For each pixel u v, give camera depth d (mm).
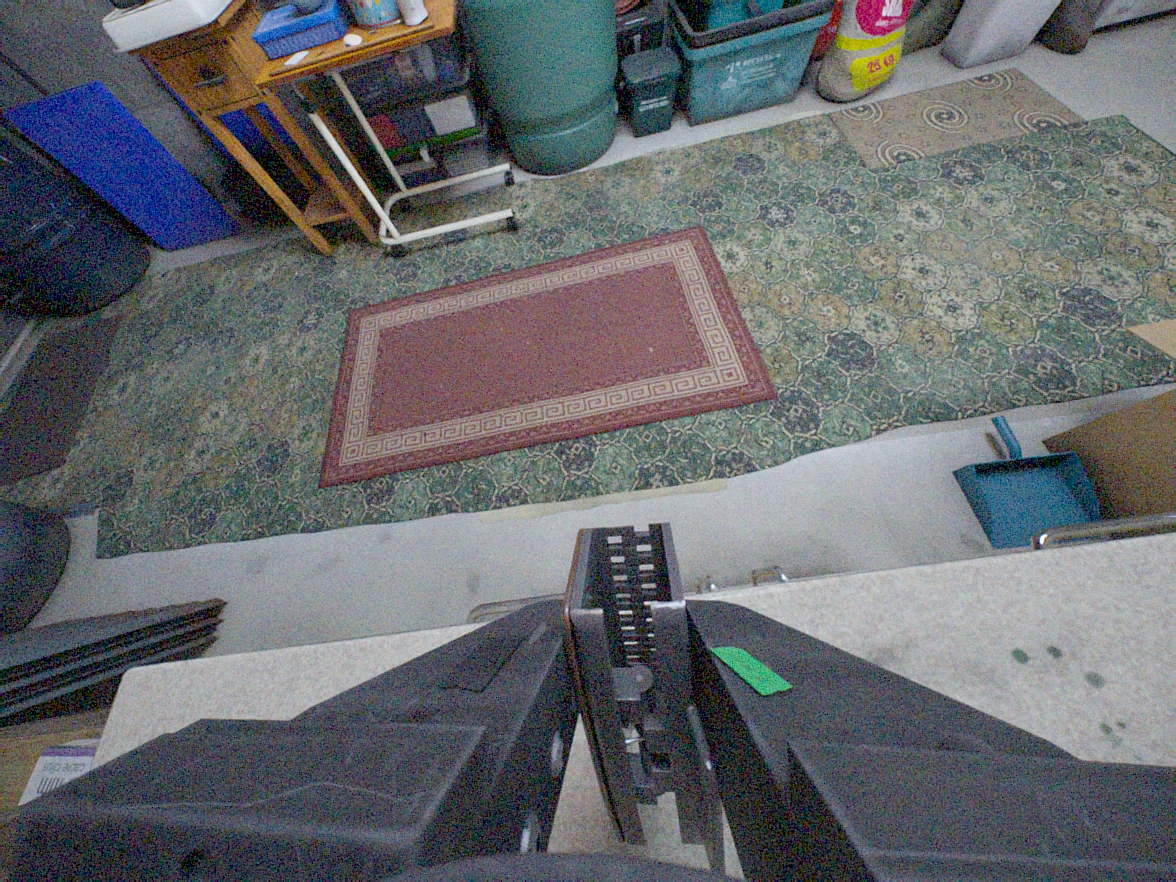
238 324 1614
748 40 1391
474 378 1267
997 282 1098
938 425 964
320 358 1441
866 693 52
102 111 1492
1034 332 1017
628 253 1393
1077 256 1090
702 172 1523
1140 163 1188
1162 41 1407
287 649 210
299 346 1490
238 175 1880
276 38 1053
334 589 1051
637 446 1071
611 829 155
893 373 1035
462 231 1624
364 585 1042
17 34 1473
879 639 167
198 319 1677
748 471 990
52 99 1449
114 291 1827
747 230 1349
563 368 1223
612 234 1458
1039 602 163
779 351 1123
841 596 176
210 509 1229
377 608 1009
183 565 1166
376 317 1478
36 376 1693
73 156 1601
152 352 1632
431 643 198
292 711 195
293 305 1605
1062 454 838
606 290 1334
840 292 1174
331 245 1745
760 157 1502
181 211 1819
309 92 1381
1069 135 1284
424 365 1330
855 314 1132
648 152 1646
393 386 1313
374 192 1708
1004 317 1049
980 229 1185
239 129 1767
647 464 1044
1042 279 1078
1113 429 773
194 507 1244
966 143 1348
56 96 1443
